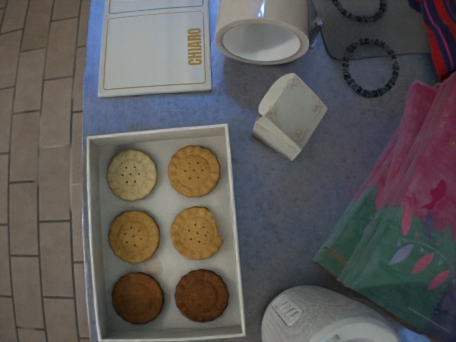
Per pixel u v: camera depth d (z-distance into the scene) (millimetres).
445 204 278
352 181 398
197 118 409
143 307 364
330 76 418
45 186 1252
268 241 387
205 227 378
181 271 378
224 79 416
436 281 264
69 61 1331
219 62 420
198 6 423
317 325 219
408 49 421
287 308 282
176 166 389
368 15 428
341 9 424
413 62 423
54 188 1251
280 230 389
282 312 287
